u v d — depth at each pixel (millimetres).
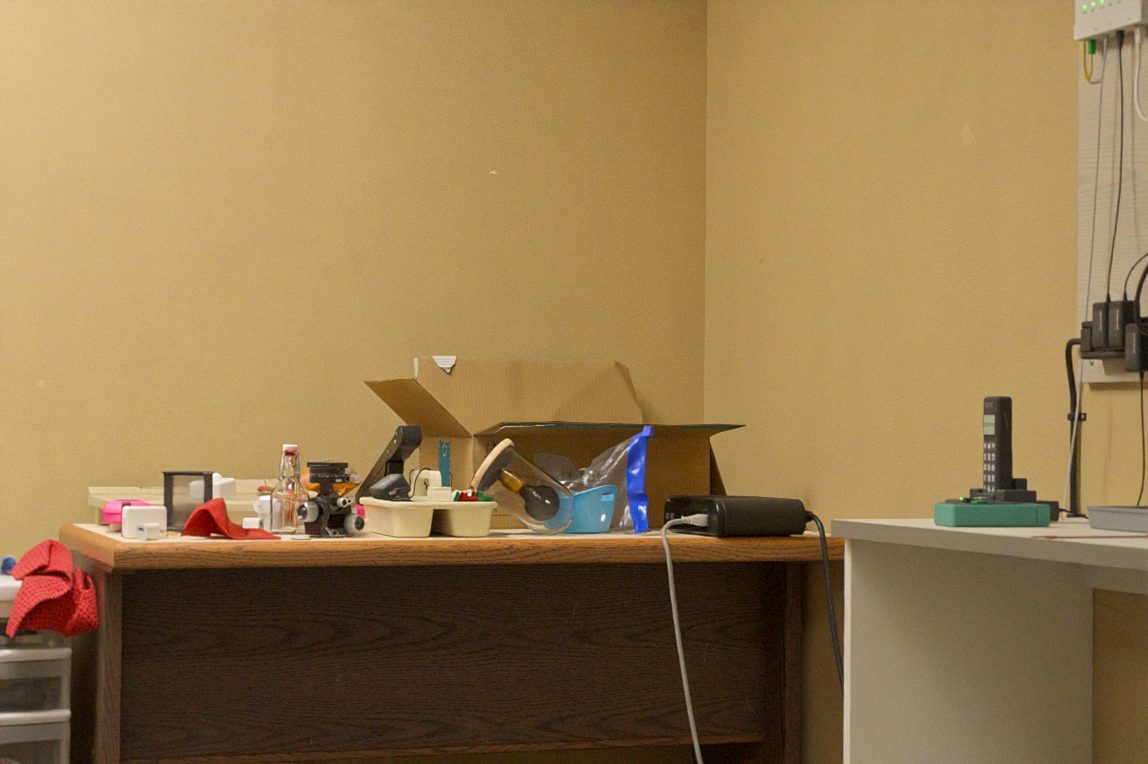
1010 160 3493
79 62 4213
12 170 4168
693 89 4644
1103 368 3204
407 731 3951
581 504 3874
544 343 4522
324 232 4370
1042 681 3220
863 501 3950
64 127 4202
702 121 4649
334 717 3907
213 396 4290
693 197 4640
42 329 4182
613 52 4584
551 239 4531
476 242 4476
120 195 4235
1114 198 3185
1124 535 2675
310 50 4366
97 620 3738
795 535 3918
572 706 4058
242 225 4314
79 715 3963
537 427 3967
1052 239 3374
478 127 4482
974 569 3185
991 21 3555
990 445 3084
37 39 4187
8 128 4166
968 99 3621
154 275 4255
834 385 4066
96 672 3760
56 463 4186
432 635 3970
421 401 4086
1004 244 3507
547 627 4044
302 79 4360
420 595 3964
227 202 4305
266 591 3869
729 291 4525
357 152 4395
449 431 4113
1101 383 3242
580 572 4068
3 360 4156
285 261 4342
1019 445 3455
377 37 4413
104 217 4224
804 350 4188
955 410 3645
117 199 4233
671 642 4127
